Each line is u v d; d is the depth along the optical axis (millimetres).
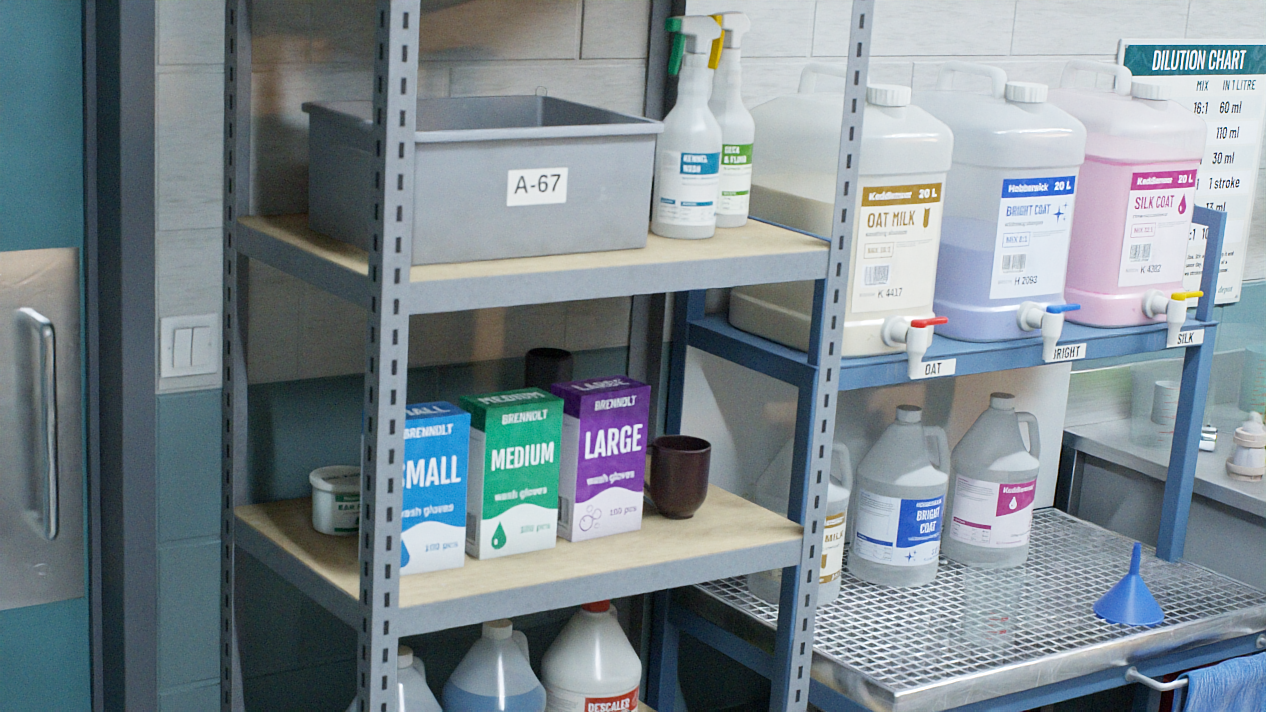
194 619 2995
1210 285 3482
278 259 2714
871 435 3571
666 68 3172
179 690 3017
